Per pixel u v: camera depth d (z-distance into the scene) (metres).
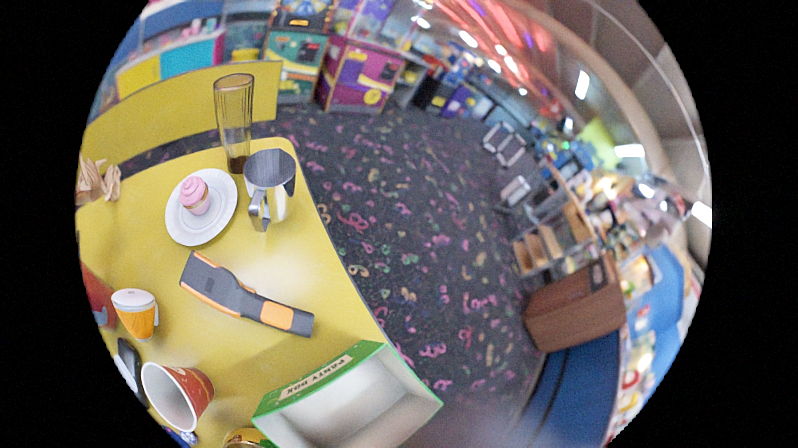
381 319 0.950
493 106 5.649
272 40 0.964
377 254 1.195
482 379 0.883
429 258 1.360
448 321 1.105
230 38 0.892
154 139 0.258
